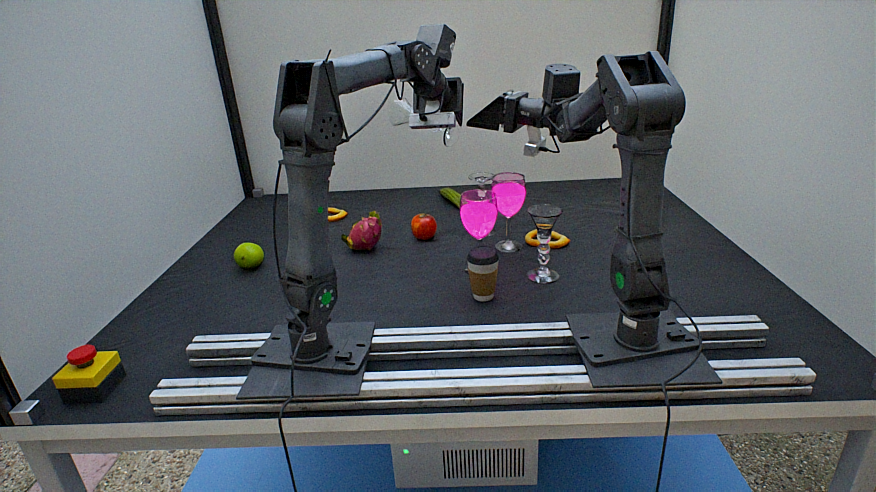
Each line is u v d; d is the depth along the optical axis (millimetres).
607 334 827
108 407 813
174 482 1569
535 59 1585
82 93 1004
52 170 921
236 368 887
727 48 1221
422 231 1316
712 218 1329
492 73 1604
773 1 1040
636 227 735
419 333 889
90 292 1001
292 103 743
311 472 1298
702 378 733
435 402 768
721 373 749
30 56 884
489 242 1309
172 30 1341
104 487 1566
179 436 801
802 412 749
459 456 1195
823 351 843
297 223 753
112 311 1062
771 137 1067
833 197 899
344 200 1673
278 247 1354
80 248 980
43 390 861
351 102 1647
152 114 1235
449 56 946
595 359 770
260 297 1112
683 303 998
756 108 1115
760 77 1095
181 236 1340
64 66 960
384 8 1534
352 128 1680
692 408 750
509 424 767
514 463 1200
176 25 1361
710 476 1222
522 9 1529
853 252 859
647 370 756
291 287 784
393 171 1736
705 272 1106
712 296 1016
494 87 1621
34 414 789
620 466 1263
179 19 1378
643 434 784
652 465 1260
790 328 905
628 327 779
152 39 1249
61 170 942
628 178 726
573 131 897
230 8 1541
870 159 815
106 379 834
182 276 1227
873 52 800
